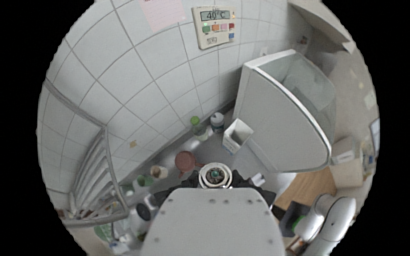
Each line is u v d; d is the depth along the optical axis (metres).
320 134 0.110
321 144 0.113
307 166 0.172
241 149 0.490
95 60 0.062
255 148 0.424
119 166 0.314
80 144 0.116
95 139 0.137
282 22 0.177
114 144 0.231
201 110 0.432
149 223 0.487
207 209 0.062
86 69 0.055
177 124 0.398
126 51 0.100
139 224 0.473
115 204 0.390
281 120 0.202
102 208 0.075
